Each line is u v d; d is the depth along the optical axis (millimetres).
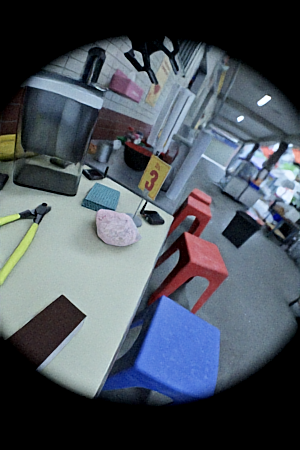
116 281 267
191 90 2719
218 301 1355
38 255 239
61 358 154
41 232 274
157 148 866
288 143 6281
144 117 1419
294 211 3512
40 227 281
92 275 256
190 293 1297
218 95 6551
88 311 210
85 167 562
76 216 347
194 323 564
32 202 319
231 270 1843
